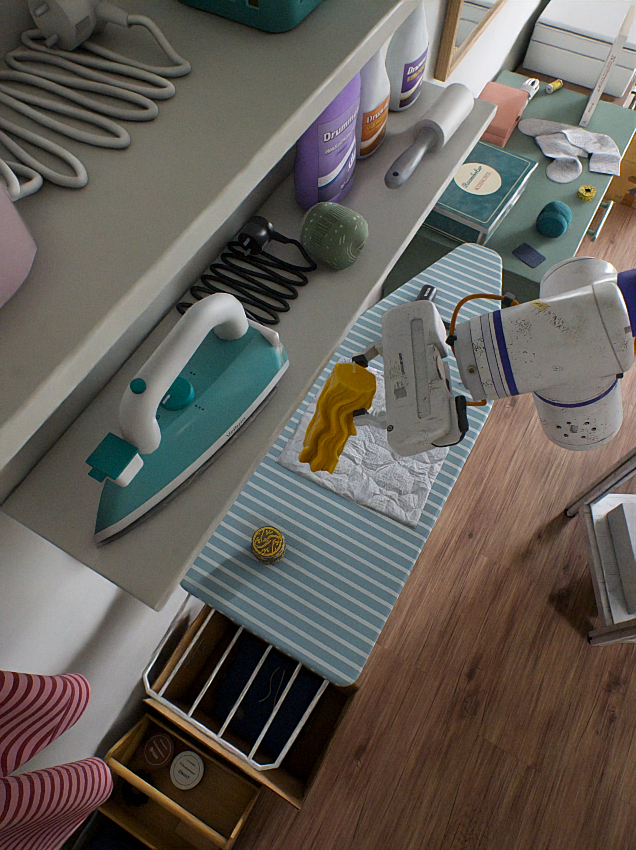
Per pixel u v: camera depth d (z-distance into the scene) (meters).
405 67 0.827
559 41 1.751
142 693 1.377
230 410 0.593
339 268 0.727
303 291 0.728
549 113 1.609
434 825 1.504
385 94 0.782
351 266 0.747
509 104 1.517
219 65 0.383
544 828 1.500
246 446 0.627
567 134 1.543
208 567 0.965
